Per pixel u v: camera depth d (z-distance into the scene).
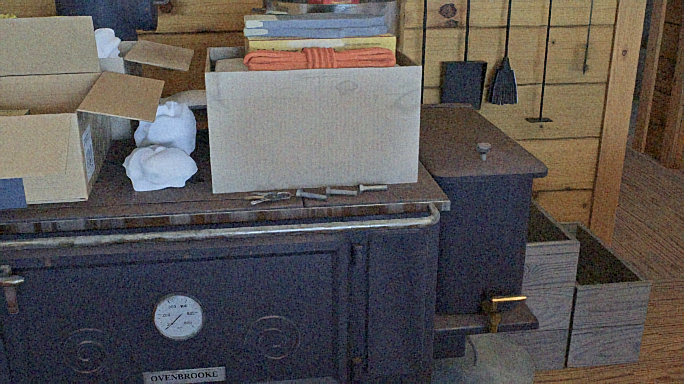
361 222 1.002
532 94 2.210
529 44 2.152
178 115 1.194
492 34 2.126
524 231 1.269
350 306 1.140
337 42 1.105
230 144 1.061
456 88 2.137
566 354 2.012
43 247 0.946
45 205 1.036
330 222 1.096
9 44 1.210
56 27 1.206
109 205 1.038
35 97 1.263
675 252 2.729
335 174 1.102
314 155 1.087
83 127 1.044
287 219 1.042
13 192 1.017
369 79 1.058
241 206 1.032
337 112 1.069
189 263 1.070
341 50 1.110
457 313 1.301
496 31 2.124
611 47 2.188
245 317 1.112
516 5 2.104
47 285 1.048
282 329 1.129
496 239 1.255
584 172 2.331
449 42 2.116
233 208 1.027
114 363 1.109
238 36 2.026
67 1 1.507
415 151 1.110
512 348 1.618
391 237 1.113
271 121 1.058
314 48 1.101
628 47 2.180
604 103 2.249
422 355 1.206
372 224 1.001
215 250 1.062
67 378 1.107
